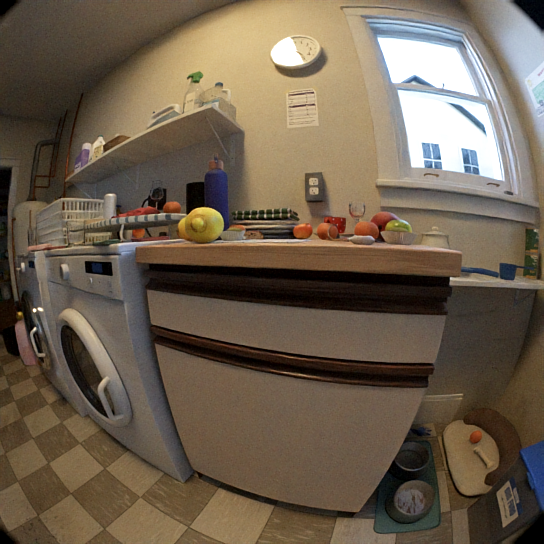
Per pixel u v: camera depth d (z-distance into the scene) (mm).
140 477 580
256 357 406
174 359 497
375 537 312
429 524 274
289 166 916
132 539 274
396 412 328
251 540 371
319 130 841
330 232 653
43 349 745
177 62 1024
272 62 838
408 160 769
